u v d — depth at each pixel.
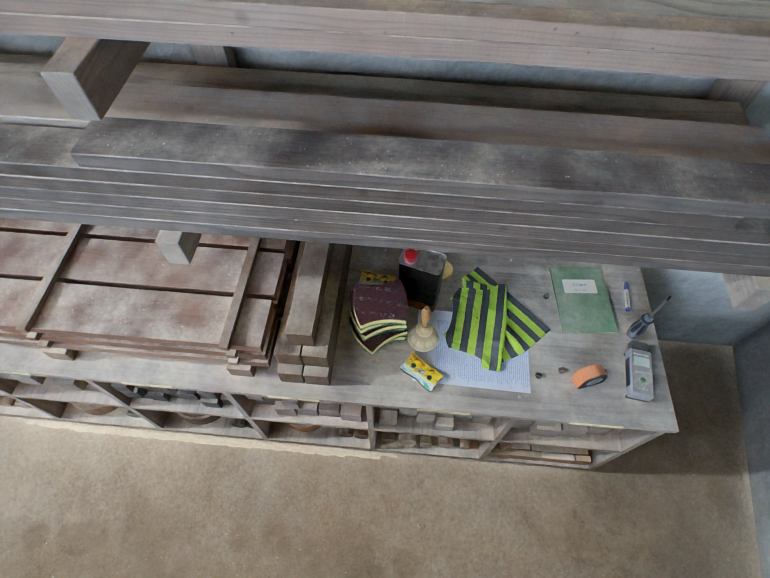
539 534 1.554
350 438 1.625
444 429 1.377
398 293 1.141
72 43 0.597
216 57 0.968
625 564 1.511
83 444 1.685
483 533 1.554
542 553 1.525
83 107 0.605
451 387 1.174
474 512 1.587
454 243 0.826
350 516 1.575
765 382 1.688
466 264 1.372
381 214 0.776
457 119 0.802
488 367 1.194
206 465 1.654
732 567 1.510
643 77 0.972
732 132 0.796
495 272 1.359
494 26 0.546
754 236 0.743
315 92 0.936
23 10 0.578
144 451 1.675
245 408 1.350
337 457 1.675
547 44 0.559
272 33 0.577
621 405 1.156
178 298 1.115
